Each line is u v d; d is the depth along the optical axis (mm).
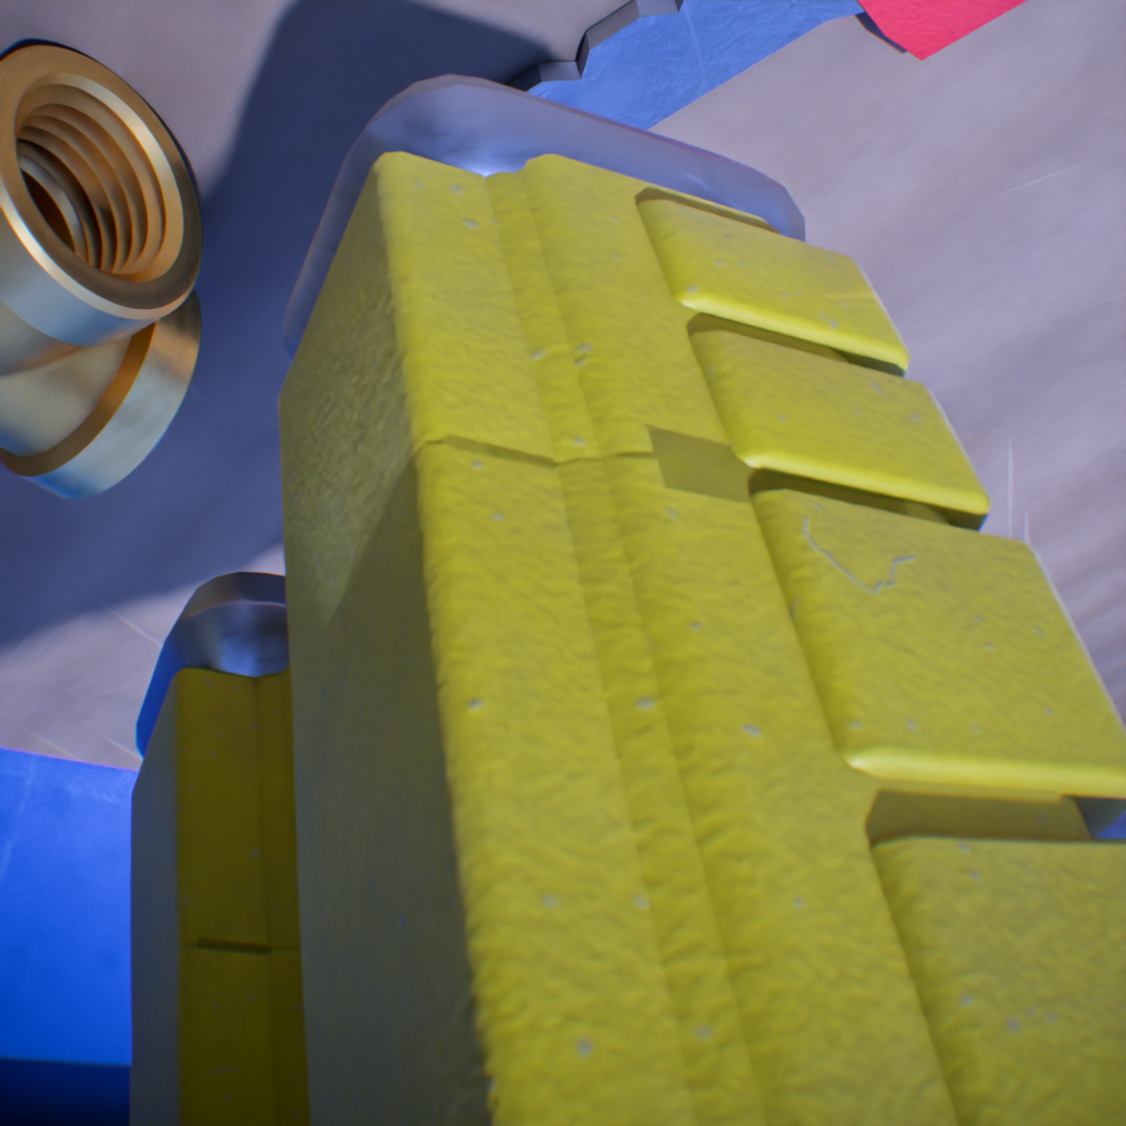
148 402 87
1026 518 154
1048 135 99
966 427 134
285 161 92
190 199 85
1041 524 156
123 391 85
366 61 85
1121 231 111
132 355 86
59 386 83
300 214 96
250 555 137
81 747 177
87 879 235
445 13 83
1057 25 90
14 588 137
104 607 143
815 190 101
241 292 102
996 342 122
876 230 106
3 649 149
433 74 87
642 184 50
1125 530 162
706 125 94
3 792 236
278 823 57
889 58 91
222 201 94
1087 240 111
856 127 96
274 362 110
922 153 100
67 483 88
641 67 86
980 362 125
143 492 124
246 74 85
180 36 81
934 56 91
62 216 86
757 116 94
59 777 245
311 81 86
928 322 118
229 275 101
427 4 82
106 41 81
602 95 88
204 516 129
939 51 91
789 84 92
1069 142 100
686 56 86
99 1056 215
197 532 131
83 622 145
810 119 95
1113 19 90
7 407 82
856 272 51
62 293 72
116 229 86
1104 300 119
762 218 53
